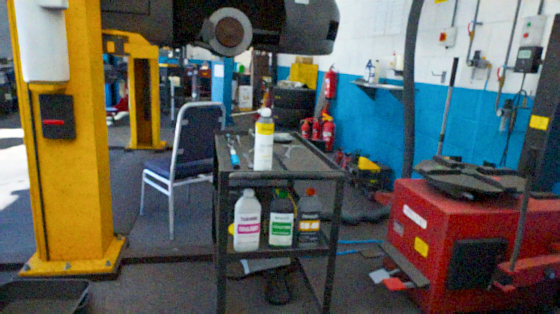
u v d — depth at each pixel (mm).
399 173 3642
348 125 4925
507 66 2317
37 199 1912
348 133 4916
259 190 2163
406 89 2711
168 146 4765
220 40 2550
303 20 2564
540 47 1983
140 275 2056
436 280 1771
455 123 2844
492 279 1680
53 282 1796
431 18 3155
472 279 1768
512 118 2245
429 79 3176
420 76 3307
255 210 1436
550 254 1877
